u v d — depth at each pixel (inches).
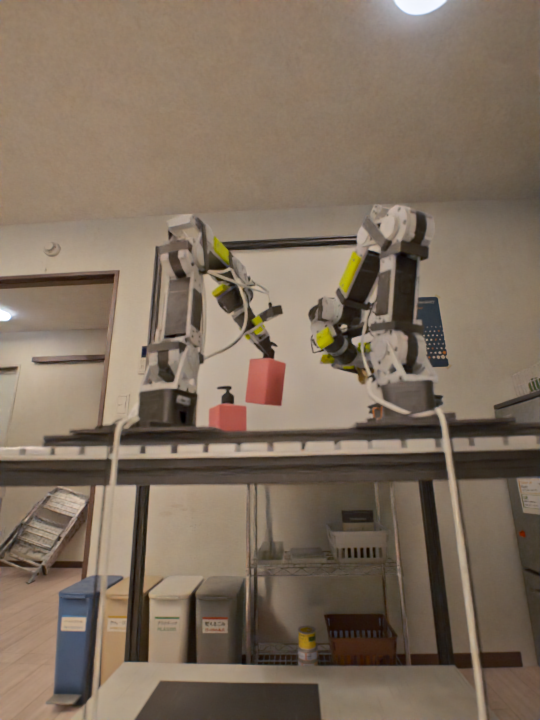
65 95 61.33
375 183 82.41
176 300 29.78
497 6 49.92
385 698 39.12
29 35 52.35
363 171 79.00
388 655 56.66
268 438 22.03
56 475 22.47
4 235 92.34
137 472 22.21
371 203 88.67
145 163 75.81
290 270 65.01
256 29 52.66
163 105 63.69
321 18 51.43
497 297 80.57
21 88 59.84
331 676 43.82
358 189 84.14
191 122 67.03
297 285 64.09
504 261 82.96
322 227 87.93
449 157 75.53
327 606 65.50
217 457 21.85
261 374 40.64
